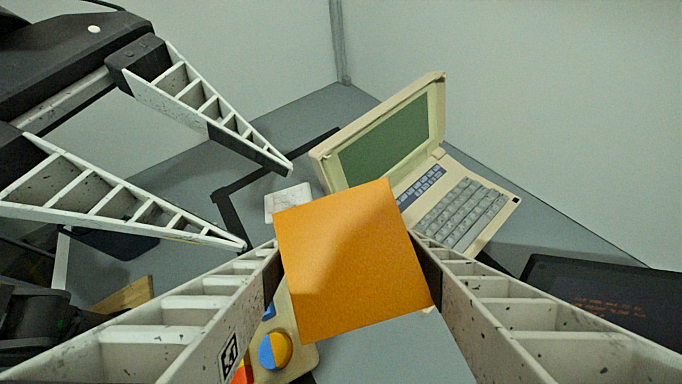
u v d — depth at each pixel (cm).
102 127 63.6
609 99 36.4
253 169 70.3
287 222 13.4
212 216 61.3
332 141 37.9
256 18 68.1
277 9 69.6
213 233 14.3
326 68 90.1
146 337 6.8
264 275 10.8
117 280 53.3
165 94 15.6
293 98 90.0
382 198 13.1
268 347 38.5
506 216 47.8
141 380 7.0
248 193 64.7
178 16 58.8
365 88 87.9
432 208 51.0
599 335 6.3
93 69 15.3
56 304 36.6
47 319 34.8
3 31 13.3
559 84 40.5
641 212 40.0
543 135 46.5
